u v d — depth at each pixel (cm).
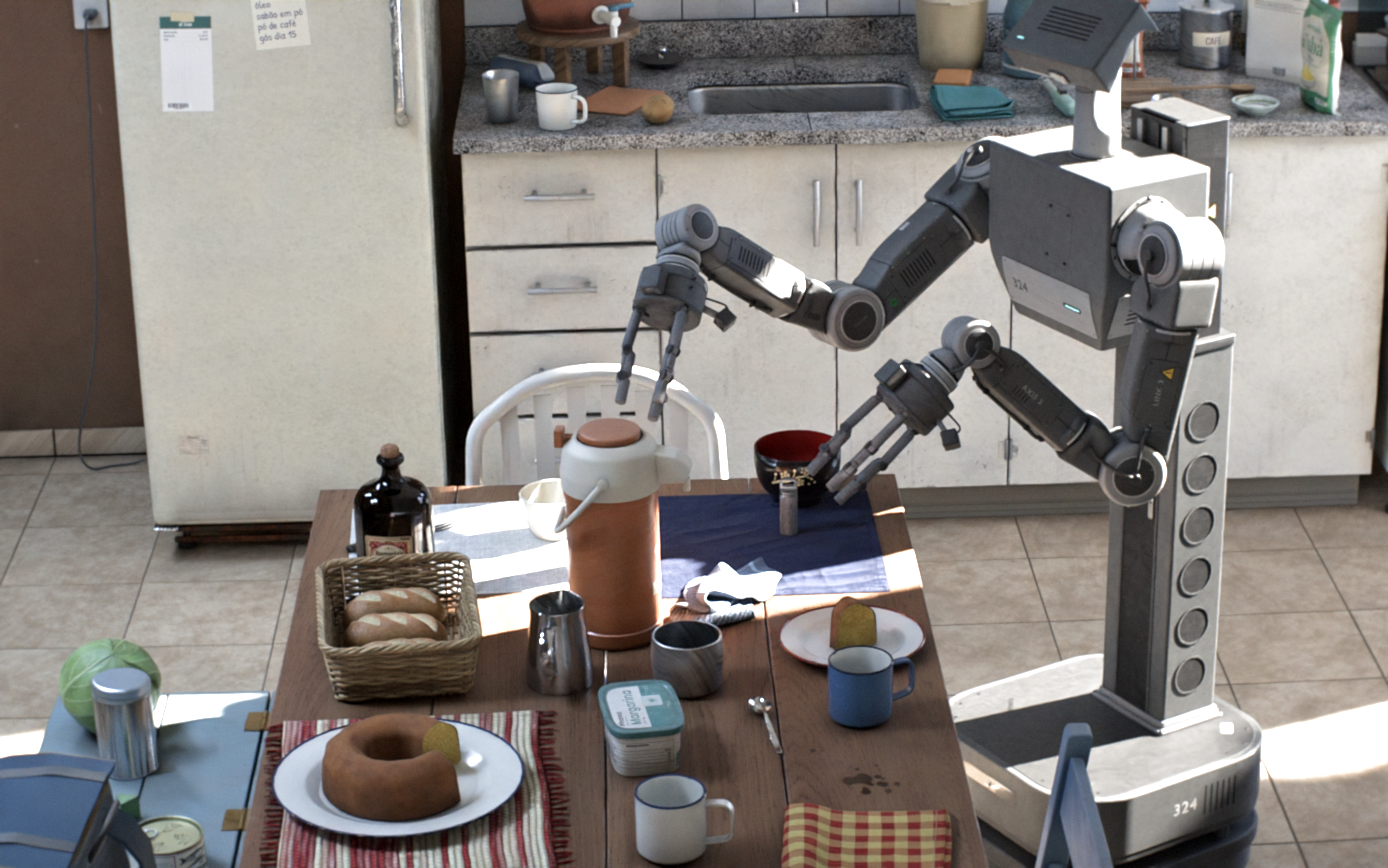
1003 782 457.8
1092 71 412.8
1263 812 493.0
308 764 351.1
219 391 582.9
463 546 414.5
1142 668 467.3
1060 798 333.5
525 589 400.8
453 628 388.7
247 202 568.3
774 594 397.7
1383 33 599.8
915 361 591.2
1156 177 420.5
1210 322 417.6
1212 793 456.6
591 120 578.3
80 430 638.9
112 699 411.1
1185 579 458.1
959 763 352.0
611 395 451.6
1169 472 450.7
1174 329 414.2
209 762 420.9
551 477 452.9
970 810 341.2
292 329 578.4
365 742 347.4
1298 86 595.6
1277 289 587.4
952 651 554.3
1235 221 581.7
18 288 639.3
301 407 584.6
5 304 640.6
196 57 557.0
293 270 573.8
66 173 629.8
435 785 340.1
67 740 427.6
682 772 351.6
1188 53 608.8
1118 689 474.3
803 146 573.8
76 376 647.5
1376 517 608.0
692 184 576.1
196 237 570.7
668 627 373.7
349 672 367.3
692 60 620.4
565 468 376.4
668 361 414.9
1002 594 577.4
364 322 578.3
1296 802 495.9
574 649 369.7
